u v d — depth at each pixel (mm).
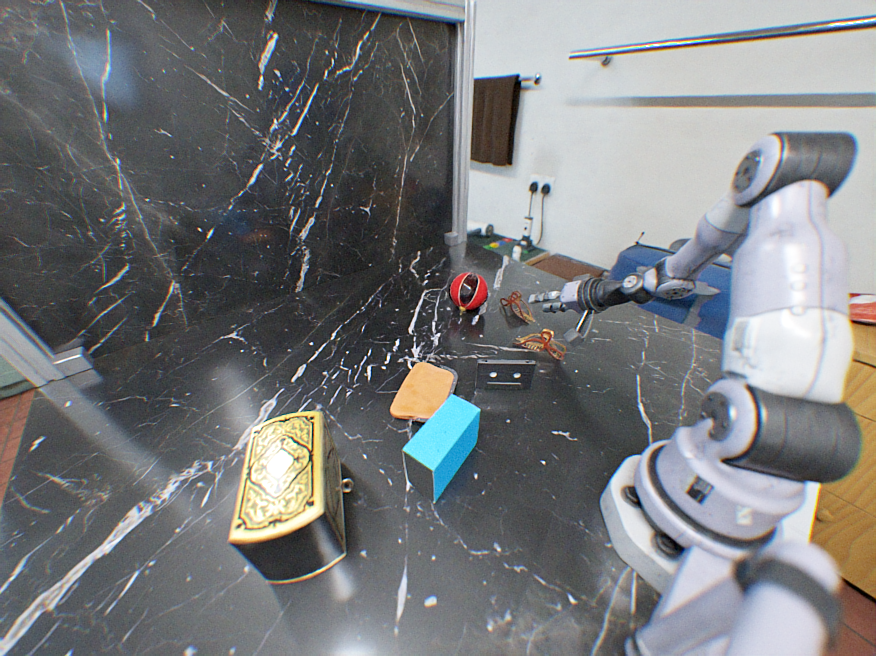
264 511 300
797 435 227
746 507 259
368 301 834
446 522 395
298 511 300
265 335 718
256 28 598
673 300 1042
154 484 439
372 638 310
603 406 539
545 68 1439
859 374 801
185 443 492
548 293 647
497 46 1567
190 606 332
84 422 527
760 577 119
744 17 959
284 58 644
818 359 228
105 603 335
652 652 212
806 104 934
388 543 377
